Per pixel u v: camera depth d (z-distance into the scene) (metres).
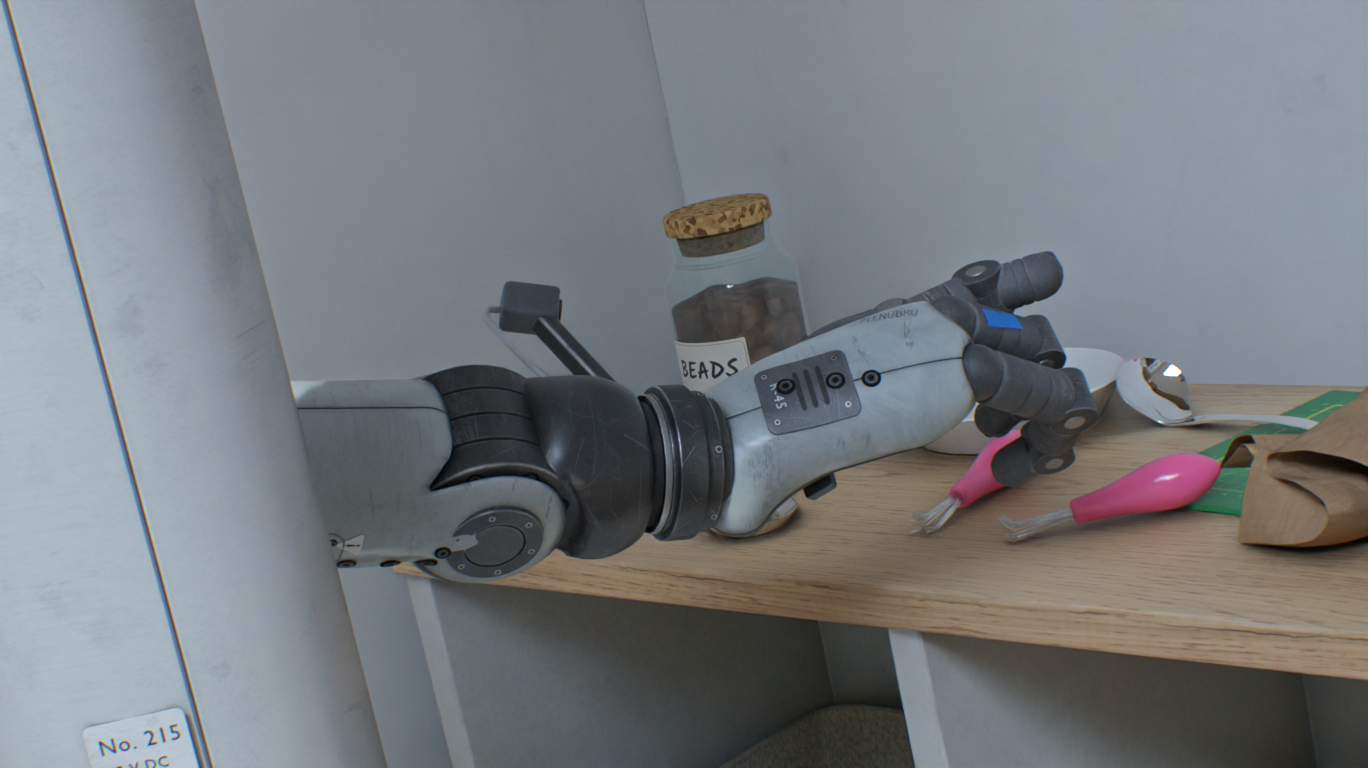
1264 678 1.408
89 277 0.697
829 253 1.632
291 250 1.485
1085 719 1.290
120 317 0.702
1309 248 1.377
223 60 1.450
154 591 0.715
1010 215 1.517
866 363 1.045
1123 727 1.314
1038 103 1.477
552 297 1.098
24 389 0.699
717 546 1.317
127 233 0.701
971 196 1.534
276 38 1.476
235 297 0.732
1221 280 1.424
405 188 1.545
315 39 1.496
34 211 0.690
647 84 1.689
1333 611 1.039
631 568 1.321
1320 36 1.333
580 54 1.646
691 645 1.622
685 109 1.684
